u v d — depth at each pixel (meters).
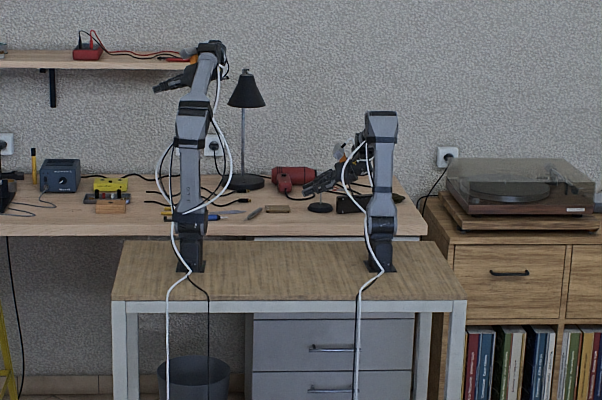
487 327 3.742
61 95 3.841
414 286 2.931
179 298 2.831
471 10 3.872
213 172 3.963
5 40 3.772
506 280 3.631
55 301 4.054
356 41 3.870
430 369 3.861
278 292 2.863
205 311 2.848
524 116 3.997
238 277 2.966
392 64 3.904
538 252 3.612
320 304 2.864
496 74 3.944
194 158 2.924
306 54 3.869
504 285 3.635
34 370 4.124
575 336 3.718
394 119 3.010
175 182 3.833
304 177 3.806
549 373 3.748
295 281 2.947
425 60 3.909
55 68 3.812
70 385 4.142
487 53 3.920
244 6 3.804
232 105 3.471
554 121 4.012
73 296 4.054
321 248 3.224
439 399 3.737
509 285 3.637
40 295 4.042
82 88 3.840
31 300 4.045
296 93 3.906
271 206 3.543
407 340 3.545
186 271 2.966
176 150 3.890
